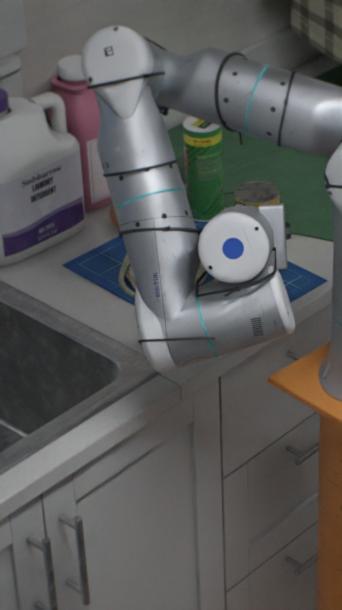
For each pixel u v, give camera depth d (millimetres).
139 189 2263
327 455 2496
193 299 2262
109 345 2549
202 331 2249
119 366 2505
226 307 2244
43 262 2758
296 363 2490
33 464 2311
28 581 2380
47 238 2774
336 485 2509
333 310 2373
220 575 2791
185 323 2249
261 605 2957
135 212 2265
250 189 2750
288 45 3334
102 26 2925
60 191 2751
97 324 2602
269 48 3290
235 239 2209
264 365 2644
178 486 2601
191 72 2310
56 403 2676
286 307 2245
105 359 2533
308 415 2811
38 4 2785
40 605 2408
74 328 2589
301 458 2767
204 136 2762
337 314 2360
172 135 3127
